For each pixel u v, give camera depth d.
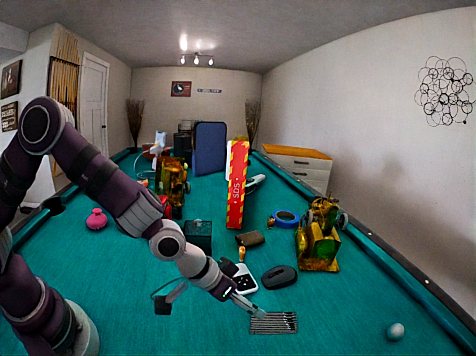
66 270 0.317
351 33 1.501
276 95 3.750
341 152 1.986
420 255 0.915
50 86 1.193
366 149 1.605
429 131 0.900
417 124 1.004
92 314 0.239
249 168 1.405
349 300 0.343
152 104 4.150
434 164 0.876
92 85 2.164
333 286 0.395
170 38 2.230
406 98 1.069
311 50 2.354
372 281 0.389
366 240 0.522
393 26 0.957
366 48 1.373
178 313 0.309
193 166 1.102
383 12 0.888
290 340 0.262
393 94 1.197
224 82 4.367
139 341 0.223
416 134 1.026
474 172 0.535
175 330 0.268
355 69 1.603
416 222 1.013
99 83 2.373
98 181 0.146
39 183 1.406
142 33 1.908
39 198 1.451
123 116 3.706
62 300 0.167
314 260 0.473
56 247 0.375
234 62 3.632
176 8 1.391
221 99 4.497
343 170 1.957
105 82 2.559
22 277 0.103
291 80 3.072
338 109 1.983
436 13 0.482
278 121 3.708
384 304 0.303
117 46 2.193
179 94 4.208
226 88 4.429
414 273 0.336
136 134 4.070
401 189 1.194
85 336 0.162
